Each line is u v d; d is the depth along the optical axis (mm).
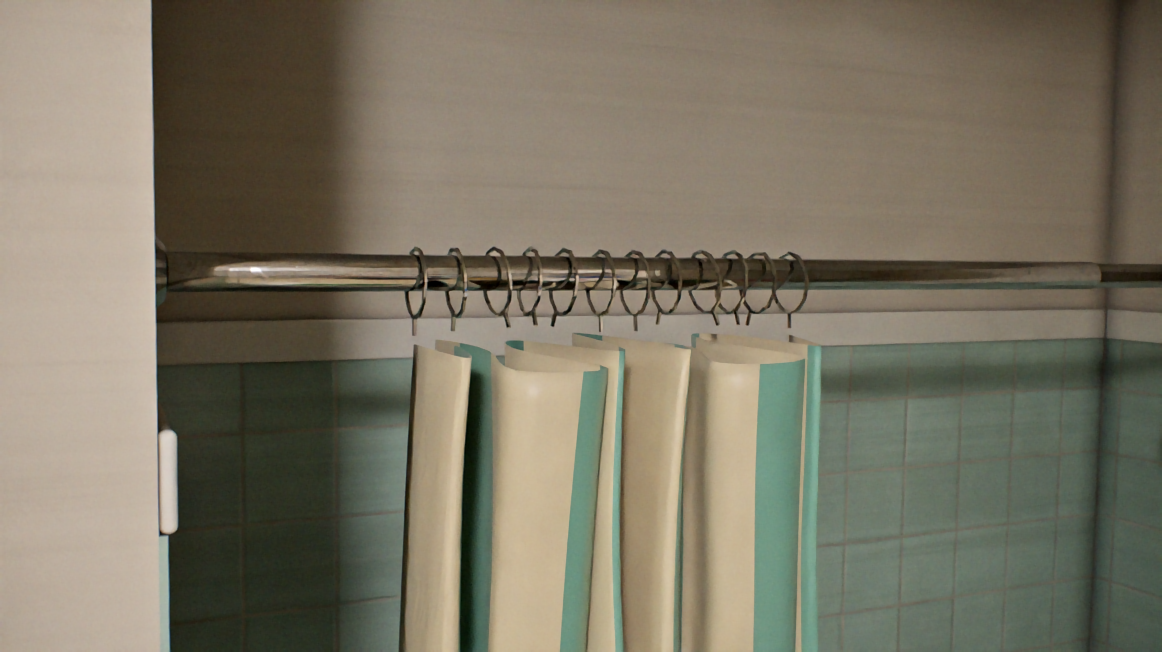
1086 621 1895
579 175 1446
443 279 746
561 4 1418
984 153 1730
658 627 778
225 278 687
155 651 525
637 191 1483
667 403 774
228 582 1293
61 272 497
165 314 1247
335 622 1350
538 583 730
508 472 718
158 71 1225
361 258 725
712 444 798
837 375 1638
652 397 793
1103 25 1816
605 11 1444
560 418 718
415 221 1359
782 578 815
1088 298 1847
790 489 809
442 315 1382
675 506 767
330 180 1312
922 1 1658
